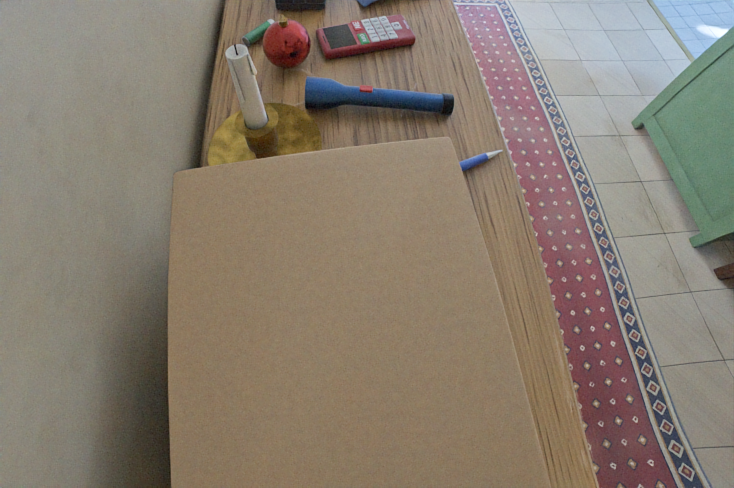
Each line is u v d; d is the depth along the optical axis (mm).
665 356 1201
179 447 184
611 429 1104
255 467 181
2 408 150
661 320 1254
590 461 274
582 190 1467
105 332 230
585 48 1850
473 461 182
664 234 1398
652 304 1279
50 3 192
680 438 1086
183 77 399
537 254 350
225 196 246
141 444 255
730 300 1283
